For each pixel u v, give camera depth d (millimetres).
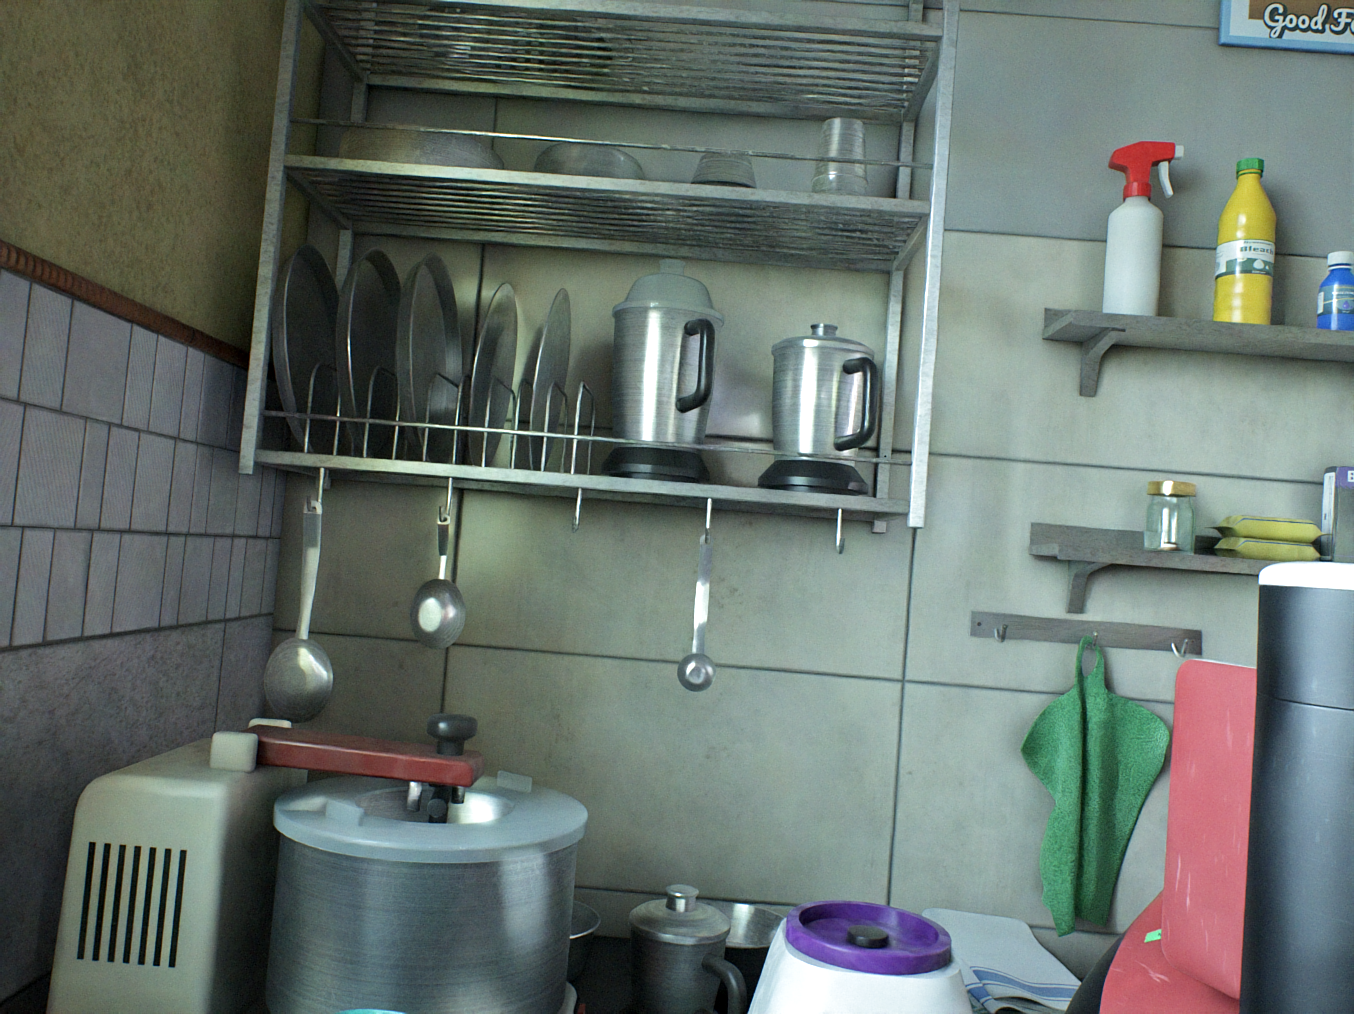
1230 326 1342
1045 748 1430
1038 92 1483
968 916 1343
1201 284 1466
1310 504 1449
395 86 1485
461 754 958
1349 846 436
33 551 923
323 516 1470
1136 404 1459
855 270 1470
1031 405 1462
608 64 1387
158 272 1107
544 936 895
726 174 1312
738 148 1486
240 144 1269
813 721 1445
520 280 1482
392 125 1236
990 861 1432
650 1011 1090
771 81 1403
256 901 946
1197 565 1328
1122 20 1487
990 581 1451
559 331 1300
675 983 1079
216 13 1186
